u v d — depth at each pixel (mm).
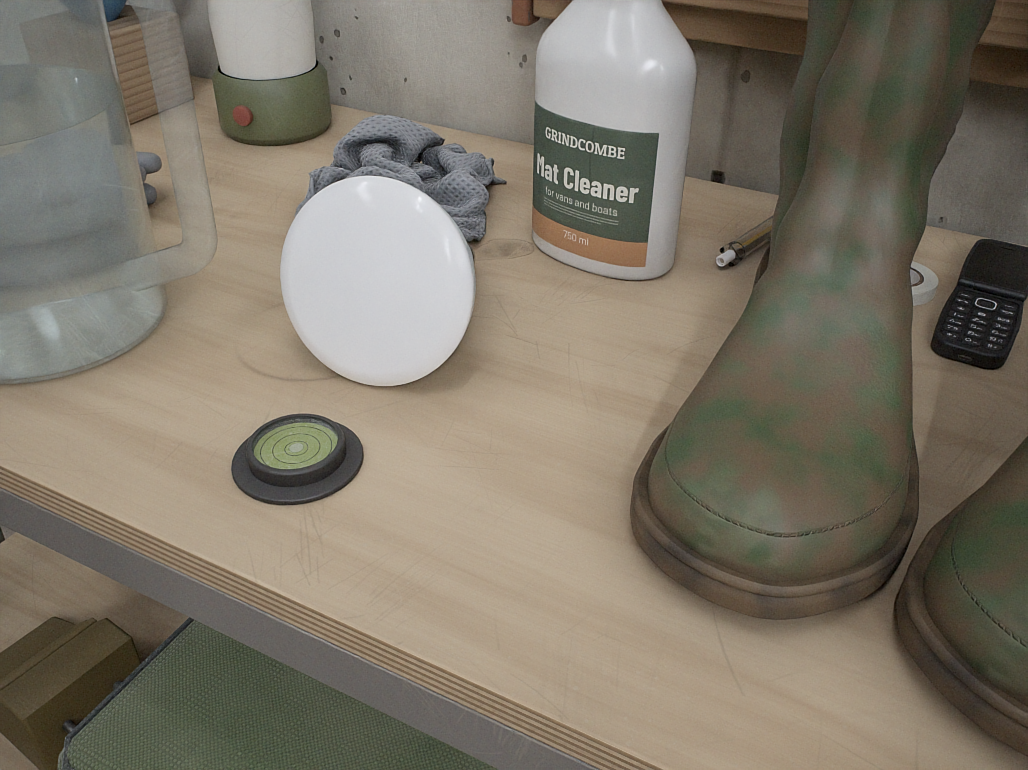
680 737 312
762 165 679
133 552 404
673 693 327
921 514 403
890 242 391
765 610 335
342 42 797
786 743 311
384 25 768
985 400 472
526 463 427
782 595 330
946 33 364
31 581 889
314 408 460
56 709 693
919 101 372
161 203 652
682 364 495
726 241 614
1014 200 612
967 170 616
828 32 393
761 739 312
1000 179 609
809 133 417
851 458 356
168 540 385
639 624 351
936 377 488
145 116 787
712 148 691
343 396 468
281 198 661
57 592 878
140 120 786
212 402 463
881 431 371
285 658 388
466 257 440
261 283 561
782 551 329
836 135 388
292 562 375
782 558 329
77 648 722
